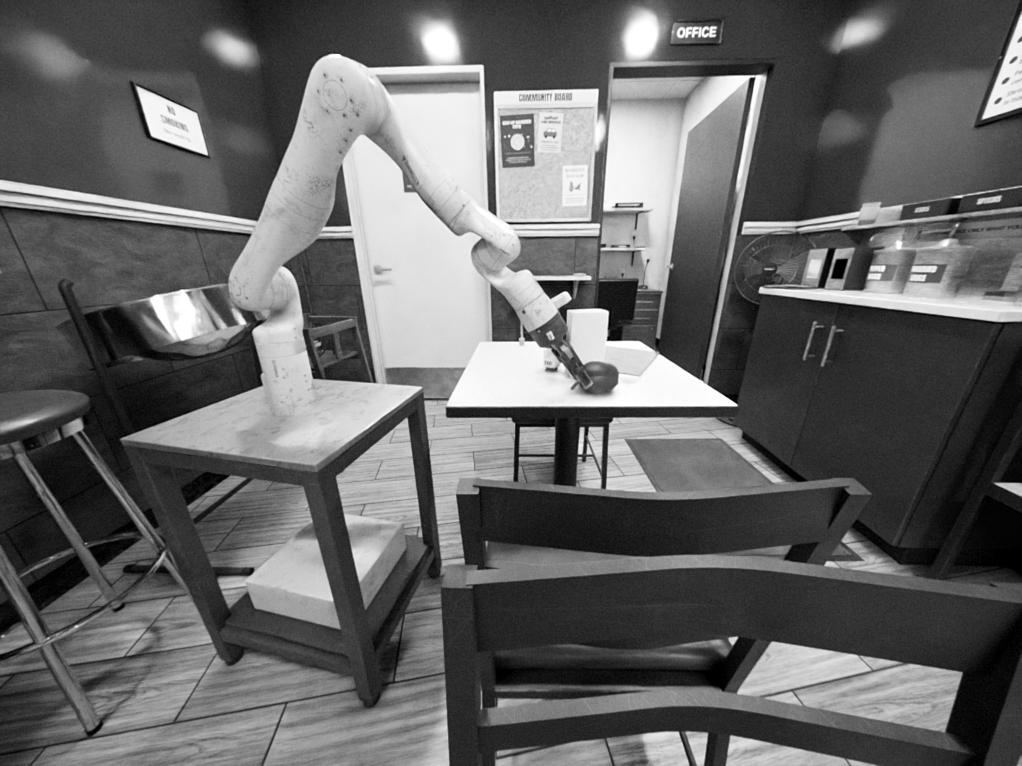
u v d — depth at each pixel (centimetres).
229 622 86.0
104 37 121.0
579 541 30.7
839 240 182.6
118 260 125.6
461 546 127.5
